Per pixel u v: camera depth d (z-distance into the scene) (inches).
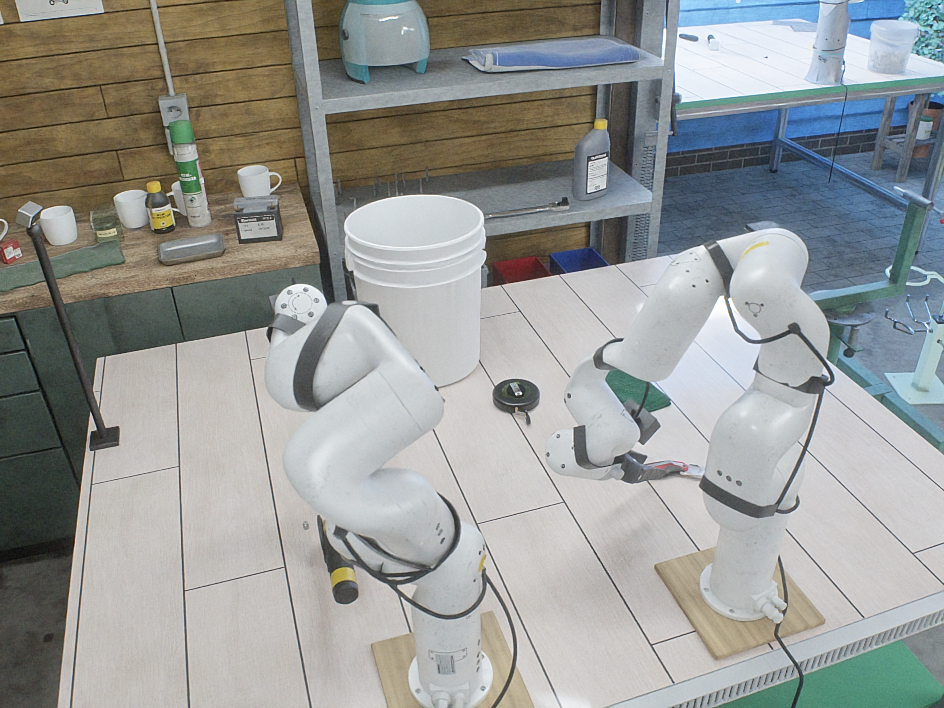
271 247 84.20
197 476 64.03
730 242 44.28
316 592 53.95
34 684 80.20
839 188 184.57
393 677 47.77
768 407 41.55
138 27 86.39
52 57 85.43
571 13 99.33
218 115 93.65
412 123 100.88
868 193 163.64
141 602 53.44
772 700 67.20
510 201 96.77
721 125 188.49
